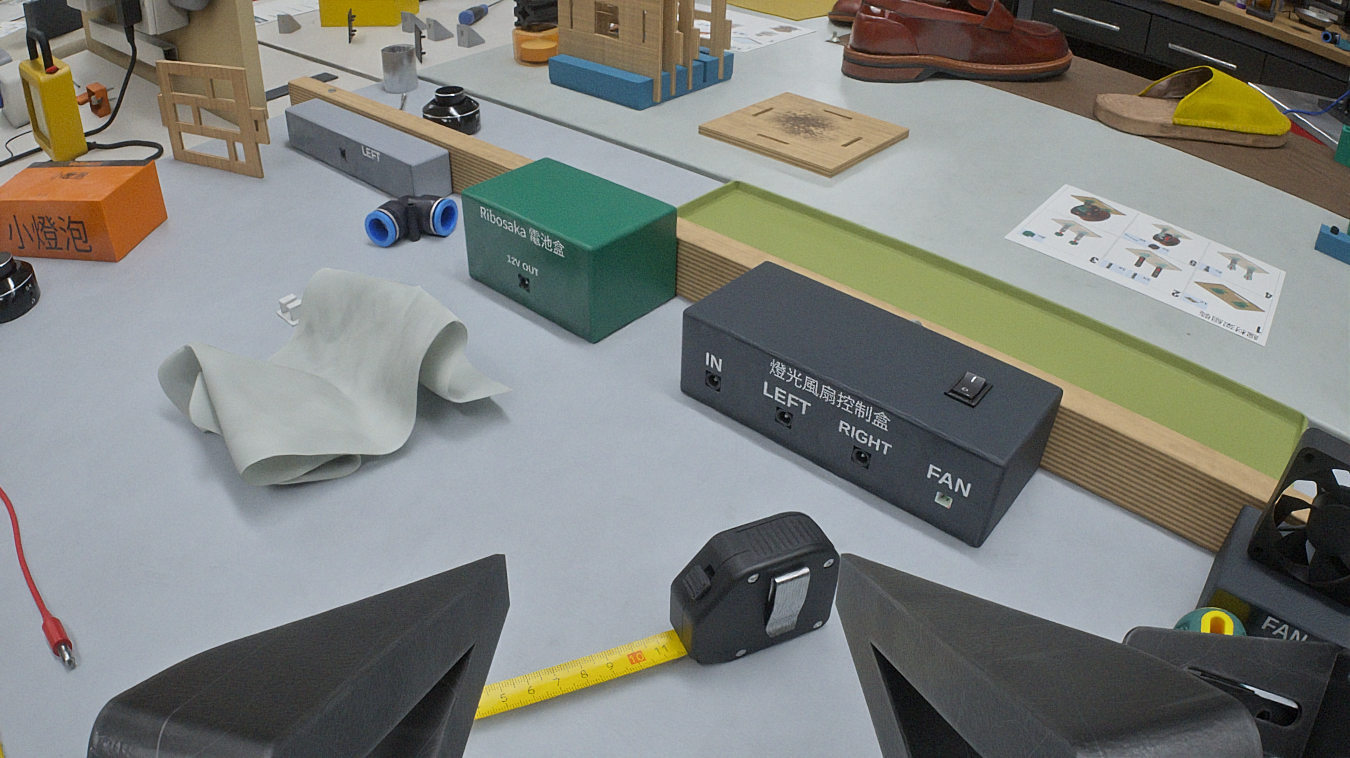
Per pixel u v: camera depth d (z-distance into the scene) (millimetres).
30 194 551
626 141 742
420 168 616
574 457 418
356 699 84
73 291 533
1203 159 785
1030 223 637
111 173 575
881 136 747
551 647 328
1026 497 399
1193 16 1748
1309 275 598
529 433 431
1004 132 797
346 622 101
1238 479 349
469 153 618
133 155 785
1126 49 1907
